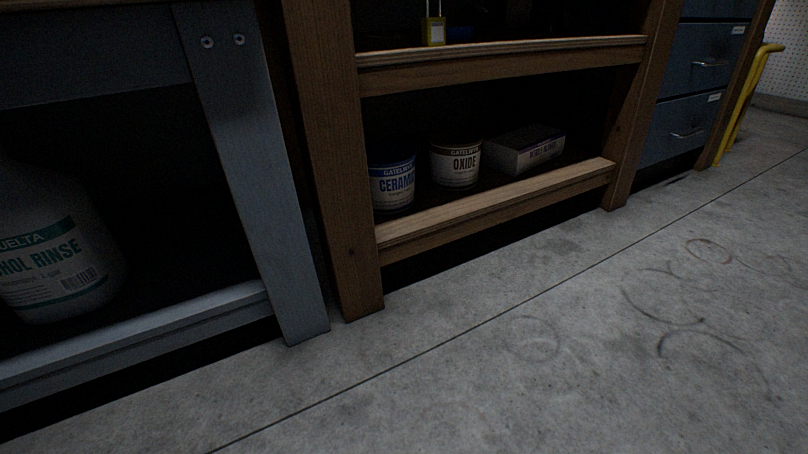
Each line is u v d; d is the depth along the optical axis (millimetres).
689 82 993
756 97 2121
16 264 471
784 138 1629
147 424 532
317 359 642
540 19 911
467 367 622
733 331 662
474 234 979
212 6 377
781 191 1157
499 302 757
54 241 487
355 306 702
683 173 1293
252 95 441
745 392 553
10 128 739
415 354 649
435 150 818
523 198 845
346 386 594
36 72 333
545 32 859
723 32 969
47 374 478
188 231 768
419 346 664
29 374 463
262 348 663
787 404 530
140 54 372
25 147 767
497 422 535
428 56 559
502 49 622
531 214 1062
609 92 1037
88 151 835
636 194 1156
